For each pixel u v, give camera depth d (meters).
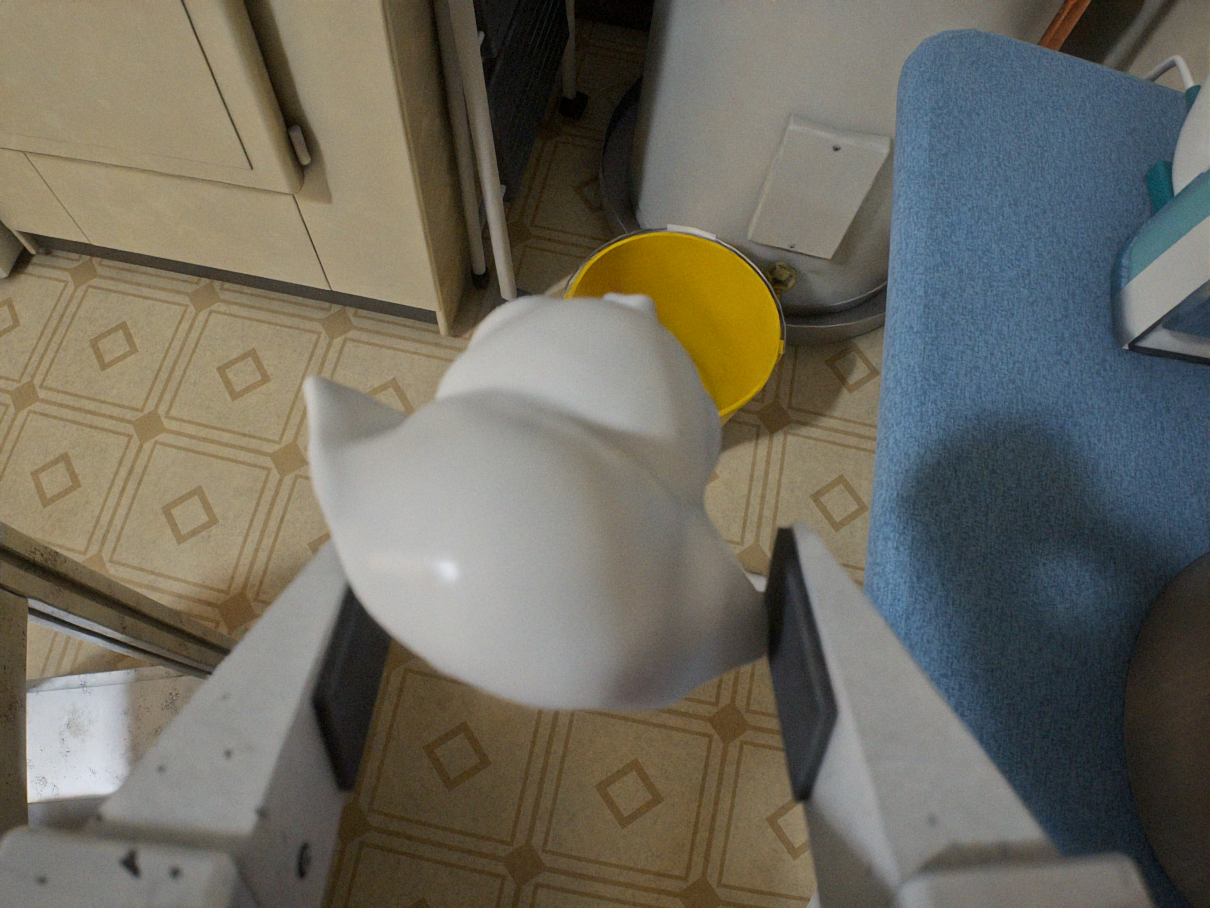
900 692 0.089
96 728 0.904
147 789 0.074
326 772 0.094
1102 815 0.279
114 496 1.158
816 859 0.095
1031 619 0.305
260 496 1.176
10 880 0.060
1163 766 0.259
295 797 0.083
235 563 1.138
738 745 1.100
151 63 0.752
